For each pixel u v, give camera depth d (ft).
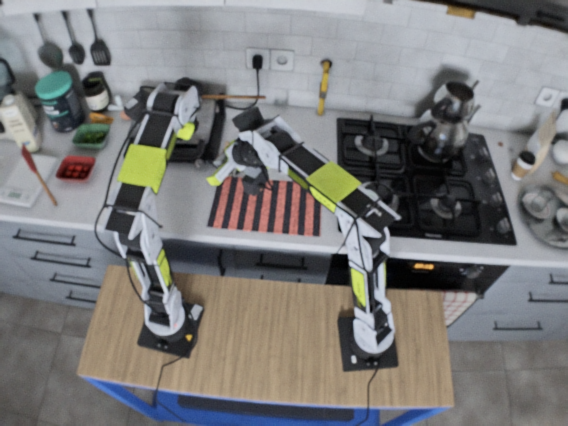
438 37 4.033
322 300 3.543
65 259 4.673
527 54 4.014
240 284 3.604
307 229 3.902
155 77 4.763
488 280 4.285
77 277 5.075
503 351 6.153
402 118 4.954
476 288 4.284
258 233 3.871
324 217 4.010
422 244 3.865
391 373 3.169
